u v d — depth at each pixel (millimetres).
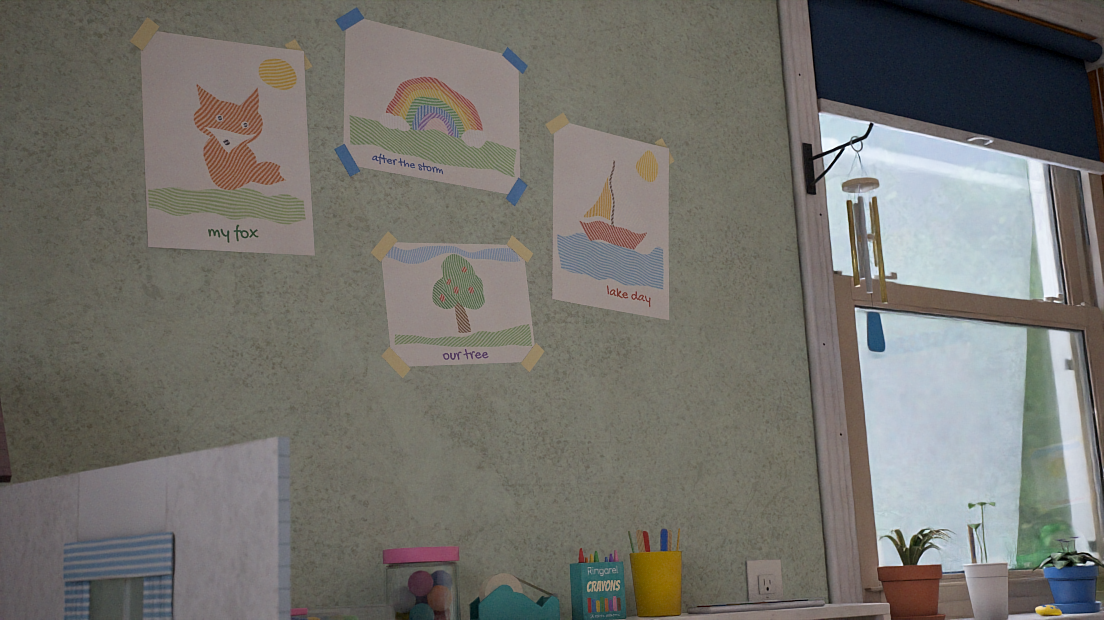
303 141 1705
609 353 1916
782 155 2200
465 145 1846
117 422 1503
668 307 1995
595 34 2022
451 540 1712
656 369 1959
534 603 1622
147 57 1609
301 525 1602
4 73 1509
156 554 877
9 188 1487
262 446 819
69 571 955
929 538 2059
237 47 1679
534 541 1782
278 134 1687
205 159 1625
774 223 2158
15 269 1474
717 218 2089
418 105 1815
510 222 1864
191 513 865
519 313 1841
